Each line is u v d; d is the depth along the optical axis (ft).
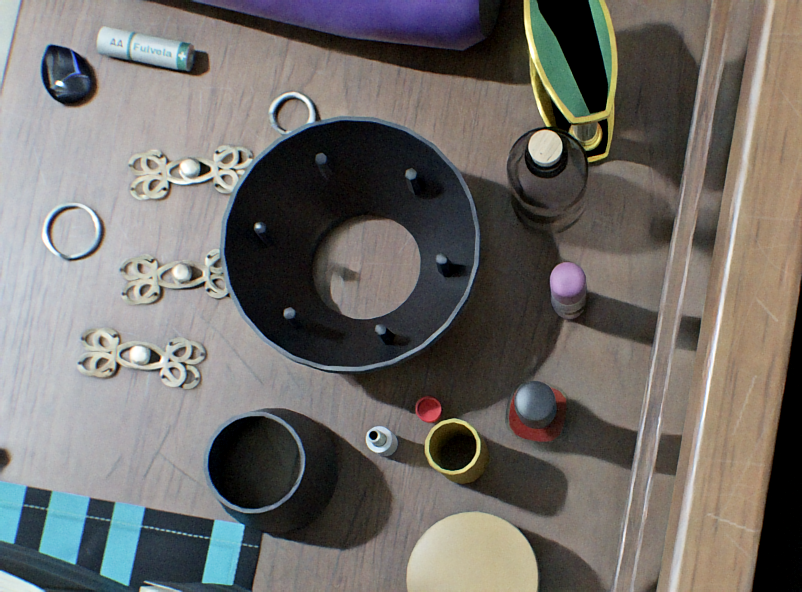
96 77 2.756
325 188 2.628
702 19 2.753
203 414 2.673
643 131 2.728
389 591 2.628
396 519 2.644
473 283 2.499
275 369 2.682
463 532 2.476
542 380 2.671
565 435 2.659
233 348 2.688
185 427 2.671
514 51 2.751
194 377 2.682
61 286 2.707
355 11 2.566
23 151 2.740
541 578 2.627
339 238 2.711
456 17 2.542
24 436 2.673
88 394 2.681
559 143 2.385
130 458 2.665
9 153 2.740
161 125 2.743
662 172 2.717
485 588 2.464
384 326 2.481
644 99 2.735
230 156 2.733
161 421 2.673
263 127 2.739
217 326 2.693
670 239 2.701
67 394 2.681
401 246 2.707
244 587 2.629
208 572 2.633
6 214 2.726
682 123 2.728
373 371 2.498
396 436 2.663
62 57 2.737
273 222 2.596
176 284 2.694
